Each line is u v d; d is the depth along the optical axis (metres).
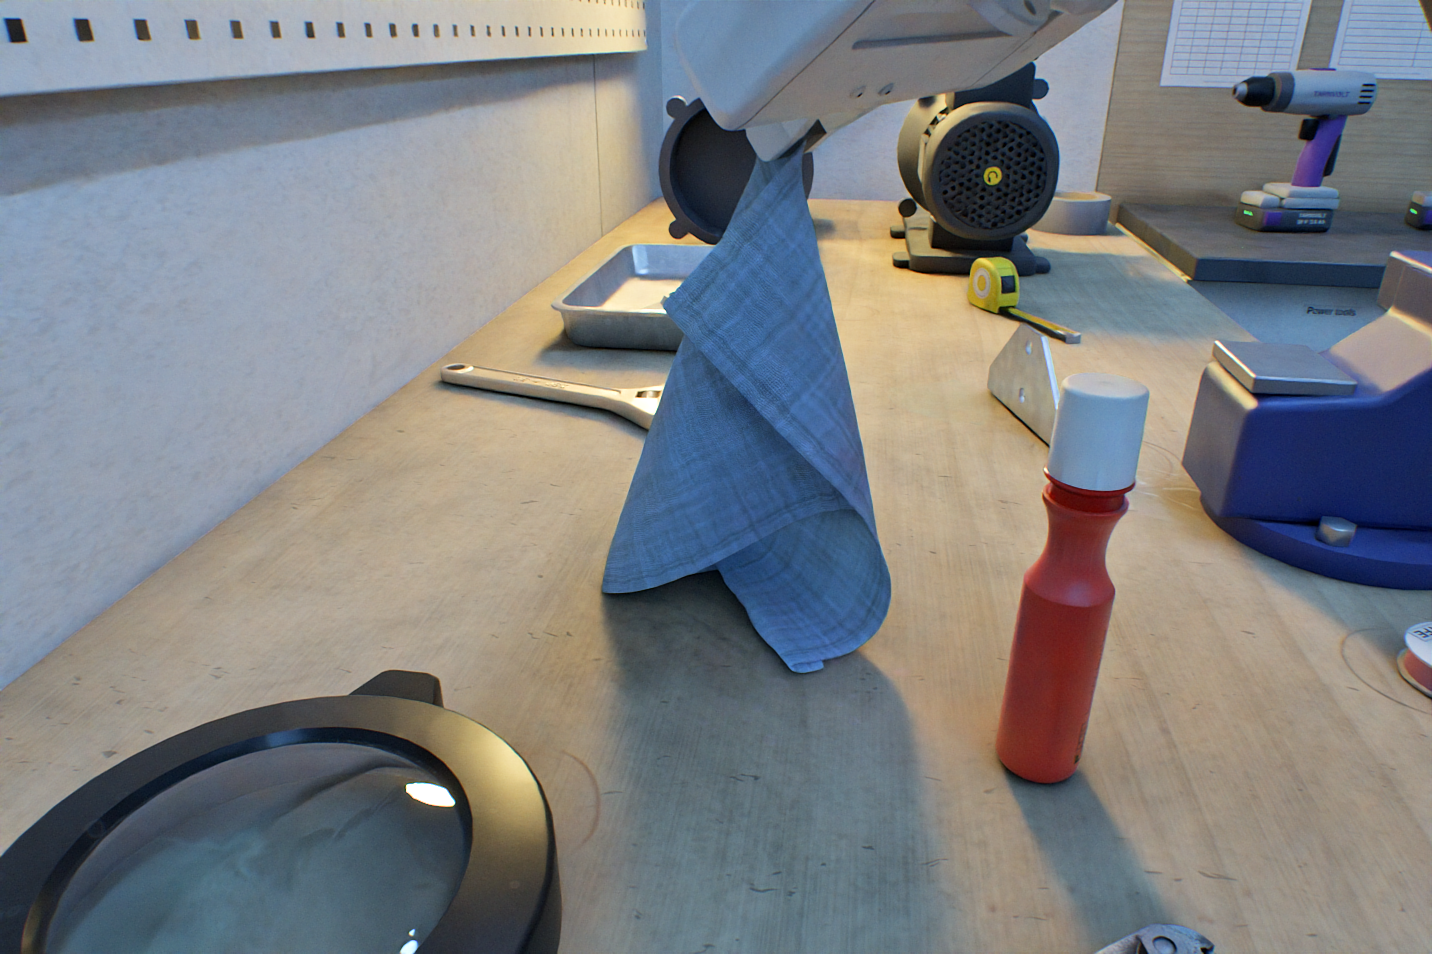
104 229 0.461
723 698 0.408
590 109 1.261
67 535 0.452
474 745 0.334
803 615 0.460
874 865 0.326
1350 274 1.216
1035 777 0.356
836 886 0.317
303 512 0.568
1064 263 1.192
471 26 0.814
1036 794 0.356
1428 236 1.384
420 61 0.727
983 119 0.981
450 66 0.833
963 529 0.548
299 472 0.620
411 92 0.766
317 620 0.462
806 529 0.472
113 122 0.462
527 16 0.944
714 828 0.341
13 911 0.266
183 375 0.525
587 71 1.236
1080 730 0.349
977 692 0.412
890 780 0.363
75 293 0.447
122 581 0.489
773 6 0.260
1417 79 1.490
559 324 0.936
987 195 1.014
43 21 0.389
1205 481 0.549
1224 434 0.525
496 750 0.333
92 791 0.312
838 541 0.457
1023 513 0.566
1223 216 1.521
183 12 0.471
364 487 0.599
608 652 0.439
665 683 0.418
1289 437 0.497
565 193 1.181
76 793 0.312
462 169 0.874
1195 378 0.791
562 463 0.633
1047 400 0.651
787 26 0.260
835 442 0.396
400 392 0.759
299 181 0.622
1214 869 0.322
